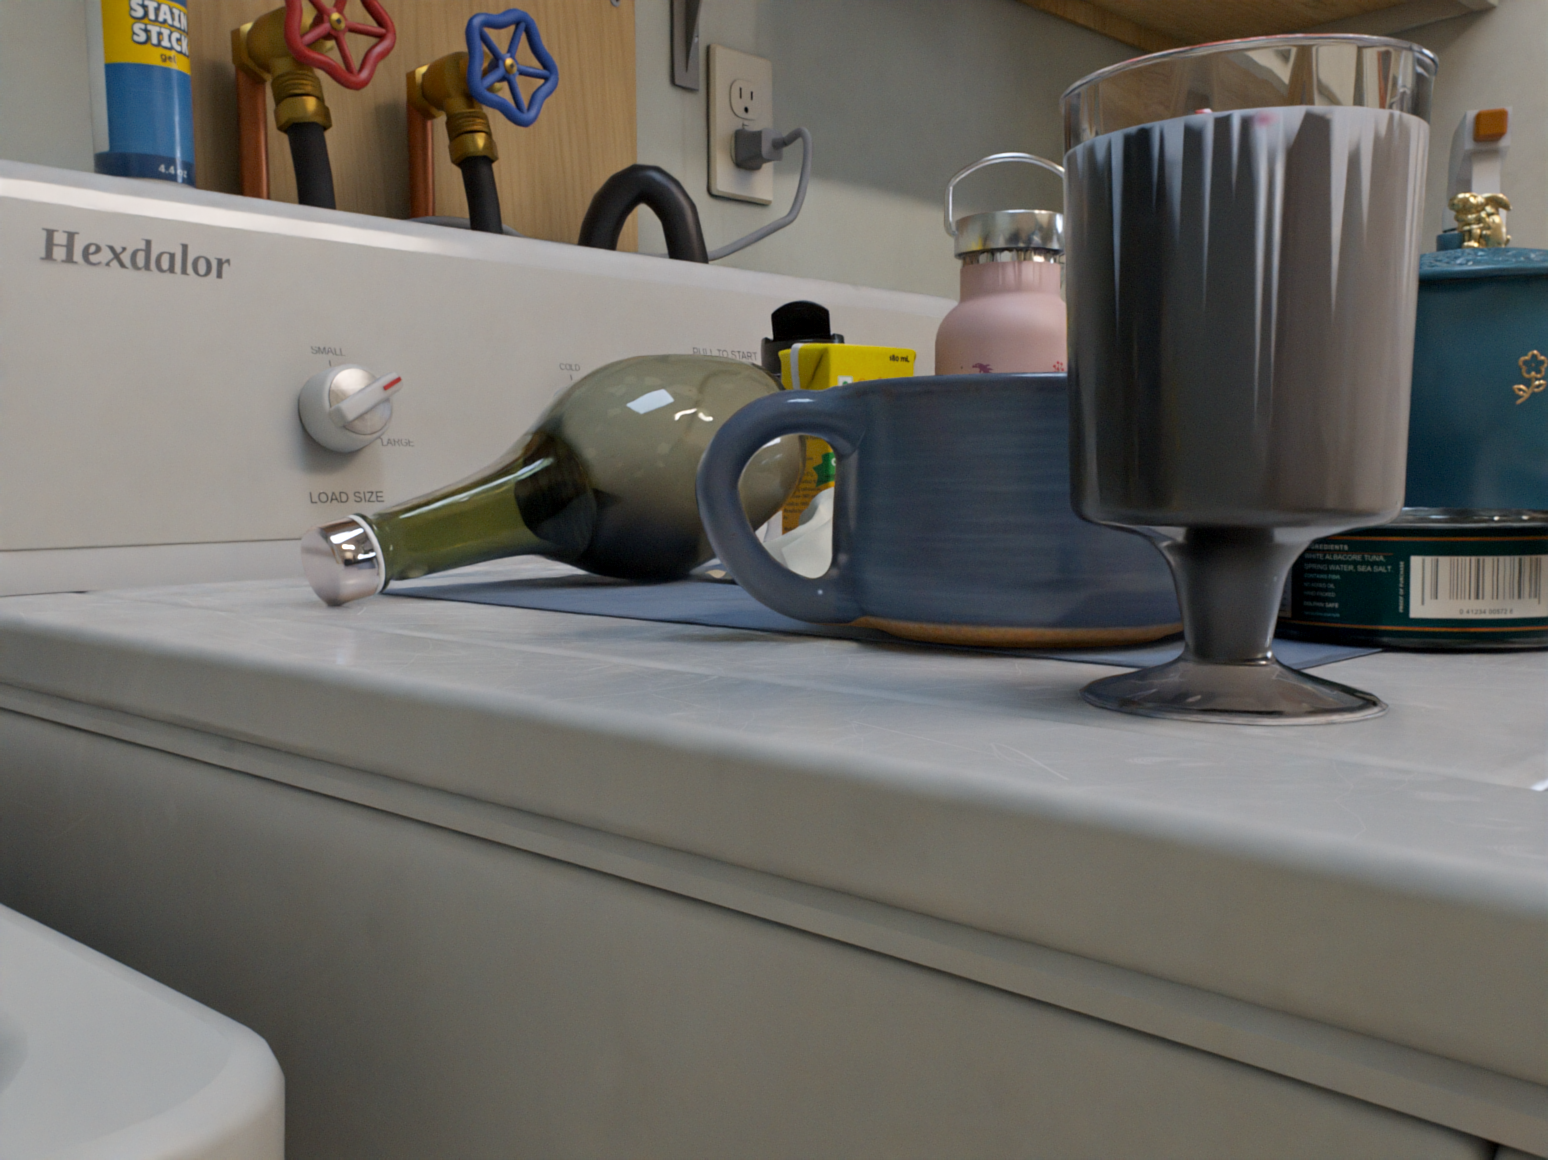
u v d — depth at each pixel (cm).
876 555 37.7
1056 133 149.9
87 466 58.8
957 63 137.4
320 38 76.8
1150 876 19.7
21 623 47.4
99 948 43.9
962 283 69.6
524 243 76.9
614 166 105.3
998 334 66.9
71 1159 23.4
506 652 37.0
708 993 25.8
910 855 22.5
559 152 101.7
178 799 40.0
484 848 30.4
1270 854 18.6
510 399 74.1
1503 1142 16.9
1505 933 16.7
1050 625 36.0
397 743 32.5
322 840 34.9
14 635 47.5
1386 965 17.6
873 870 23.0
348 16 89.9
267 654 37.2
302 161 78.9
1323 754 24.3
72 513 58.1
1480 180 87.9
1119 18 156.0
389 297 70.1
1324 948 18.1
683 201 97.3
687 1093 26.3
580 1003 28.3
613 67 104.9
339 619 46.8
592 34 103.5
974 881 21.7
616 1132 27.7
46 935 34.5
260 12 85.9
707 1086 25.9
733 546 39.3
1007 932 21.5
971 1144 22.0
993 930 21.7
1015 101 144.4
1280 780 21.5
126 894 42.5
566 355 77.3
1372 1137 17.9
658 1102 26.9
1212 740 25.6
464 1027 31.1
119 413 60.0
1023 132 145.6
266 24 79.2
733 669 34.3
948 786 22.0
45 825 46.4
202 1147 24.5
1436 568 36.7
